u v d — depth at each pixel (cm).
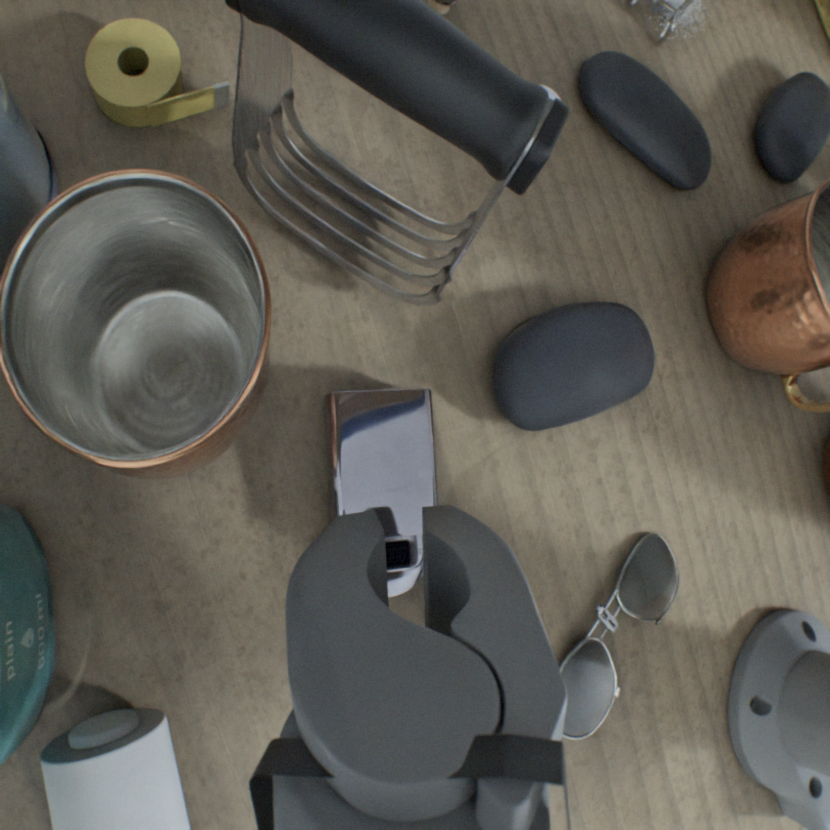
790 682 30.9
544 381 28.7
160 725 21.5
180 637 25.1
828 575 36.1
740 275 31.2
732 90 39.2
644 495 32.4
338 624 14.3
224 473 26.5
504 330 31.2
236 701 25.4
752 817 32.2
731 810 31.8
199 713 24.9
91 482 24.8
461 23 33.1
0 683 17.4
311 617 14.6
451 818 10.6
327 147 29.7
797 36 42.4
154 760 20.6
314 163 29.4
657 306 34.3
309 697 12.2
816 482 36.7
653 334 34.0
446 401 29.8
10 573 19.3
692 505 33.3
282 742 12.3
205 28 28.7
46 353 21.5
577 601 30.5
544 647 13.1
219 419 18.2
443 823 10.5
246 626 25.9
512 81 16.9
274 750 12.2
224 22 29.1
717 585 33.2
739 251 31.6
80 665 23.7
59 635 23.7
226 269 24.6
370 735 11.2
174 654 24.9
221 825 24.4
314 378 28.1
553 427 29.9
